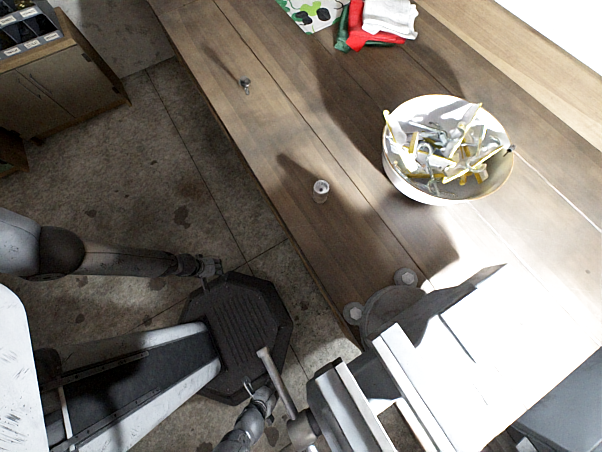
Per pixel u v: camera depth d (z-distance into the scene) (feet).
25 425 0.624
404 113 1.638
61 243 1.352
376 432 0.726
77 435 1.240
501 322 0.938
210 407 3.793
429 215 1.587
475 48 2.061
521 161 1.702
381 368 0.991
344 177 1.698
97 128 5.698
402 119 1.676
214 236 4.729
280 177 1.712
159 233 4.781
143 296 4.386
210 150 5.404
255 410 2.083
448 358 0.861
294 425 0.974
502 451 1.729
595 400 1.386
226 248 4.642
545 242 1.507
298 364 3.958
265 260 4.544
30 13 3.931
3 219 1.043
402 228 1.563
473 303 0.964
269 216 4.838
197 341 2.917
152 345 2.137
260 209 4.894
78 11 4.854
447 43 2.110
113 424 1.449
